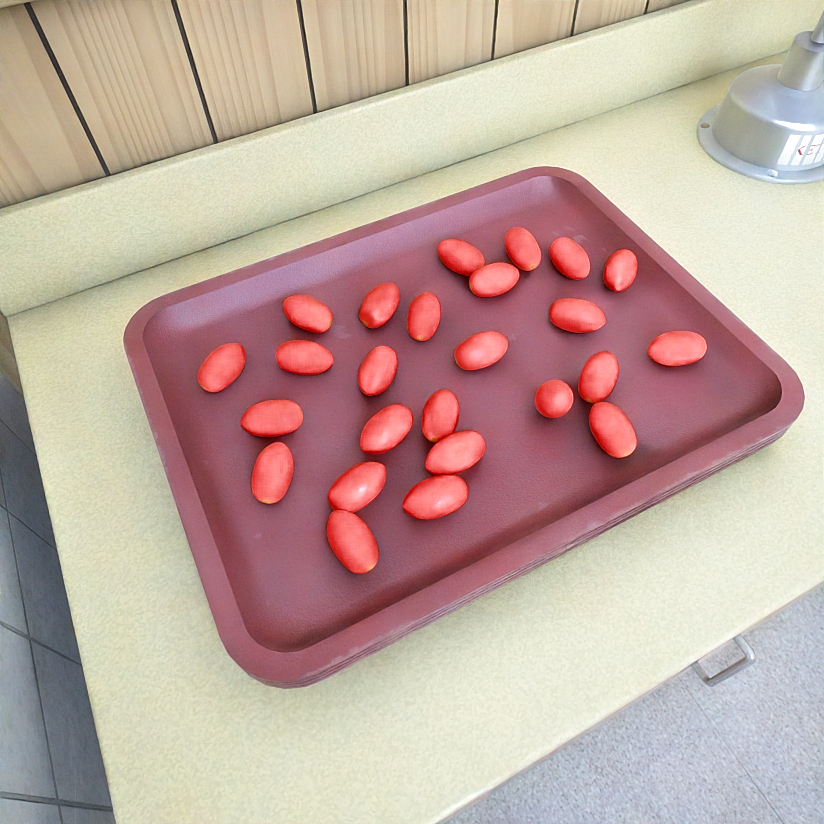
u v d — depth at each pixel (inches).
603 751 45.42
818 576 16.18
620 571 16.36
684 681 47.93
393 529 16.27
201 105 20.40
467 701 14.70
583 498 16.43
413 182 25.56
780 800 43.53
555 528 15.43
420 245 22.18
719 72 29.53
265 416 17.16
